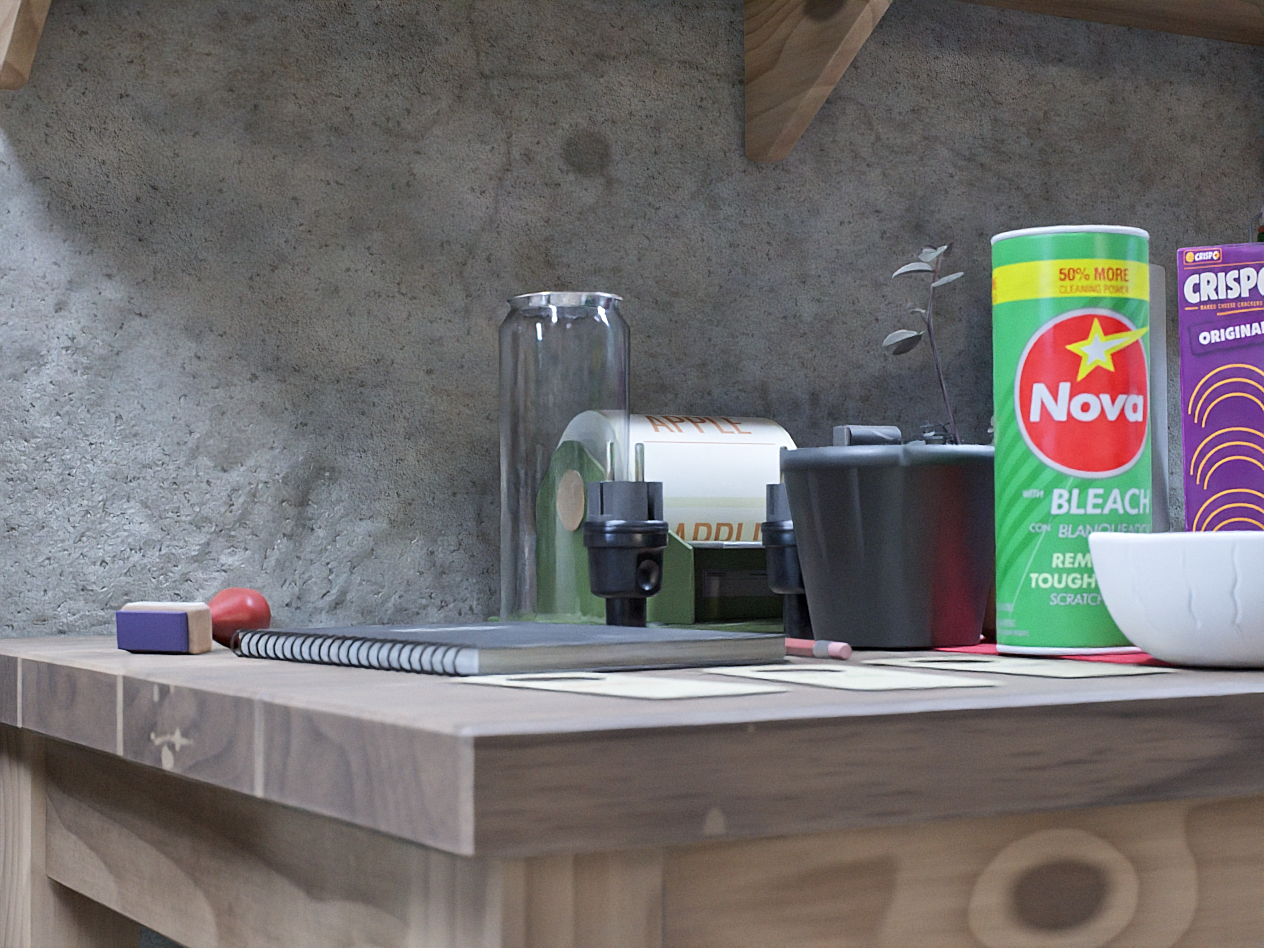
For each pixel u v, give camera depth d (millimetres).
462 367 1329
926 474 956
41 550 1199
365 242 1300
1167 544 799
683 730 627
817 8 1360
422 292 1317
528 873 629
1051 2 1526
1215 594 792
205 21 1255
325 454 1283
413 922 670
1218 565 789
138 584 1225
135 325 1229
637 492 1010
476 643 823
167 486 1235
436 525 1317
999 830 753
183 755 806
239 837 840
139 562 1226
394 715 639
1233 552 787
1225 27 1604
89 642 1115
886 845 729
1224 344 1224
